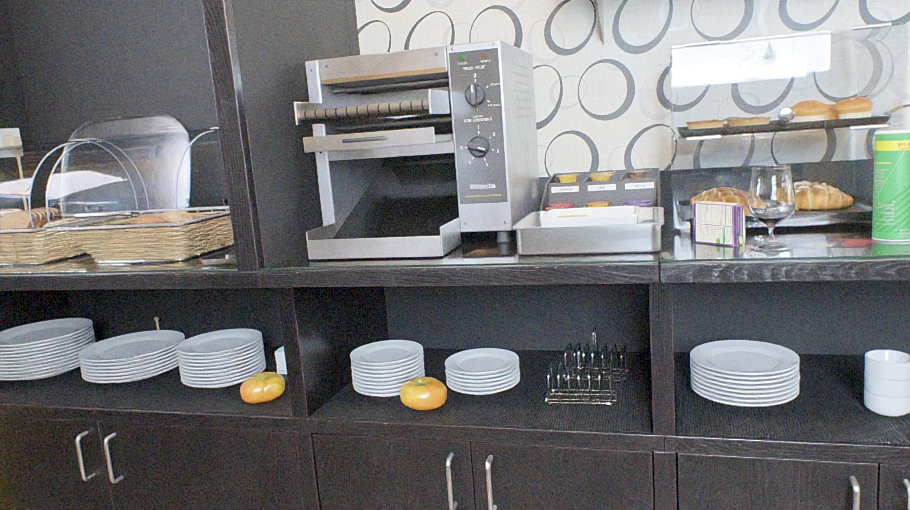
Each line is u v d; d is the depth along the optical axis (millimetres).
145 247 1560
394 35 1835
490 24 1762
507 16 1747
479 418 1453
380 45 1850
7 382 1932
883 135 1144
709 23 1626
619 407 1453
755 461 1285
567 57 1727
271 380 1619
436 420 1459
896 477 1223
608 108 1724
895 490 1228
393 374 1571
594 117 1737
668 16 1647
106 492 1734
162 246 1514
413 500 1499
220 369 1722
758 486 1292
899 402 1298
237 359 1729
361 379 1609
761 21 1597
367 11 1842
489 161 1406
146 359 1871
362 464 1516
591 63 1714
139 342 1987
